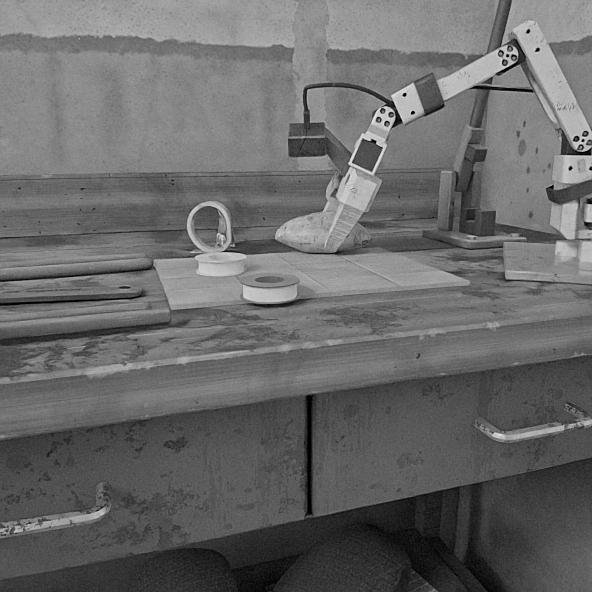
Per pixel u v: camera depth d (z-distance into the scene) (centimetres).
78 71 87.1
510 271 59.5
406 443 50.7
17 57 84.1
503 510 116.1
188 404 39.1
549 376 54.2
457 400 51.4
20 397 35.5
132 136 91.7
